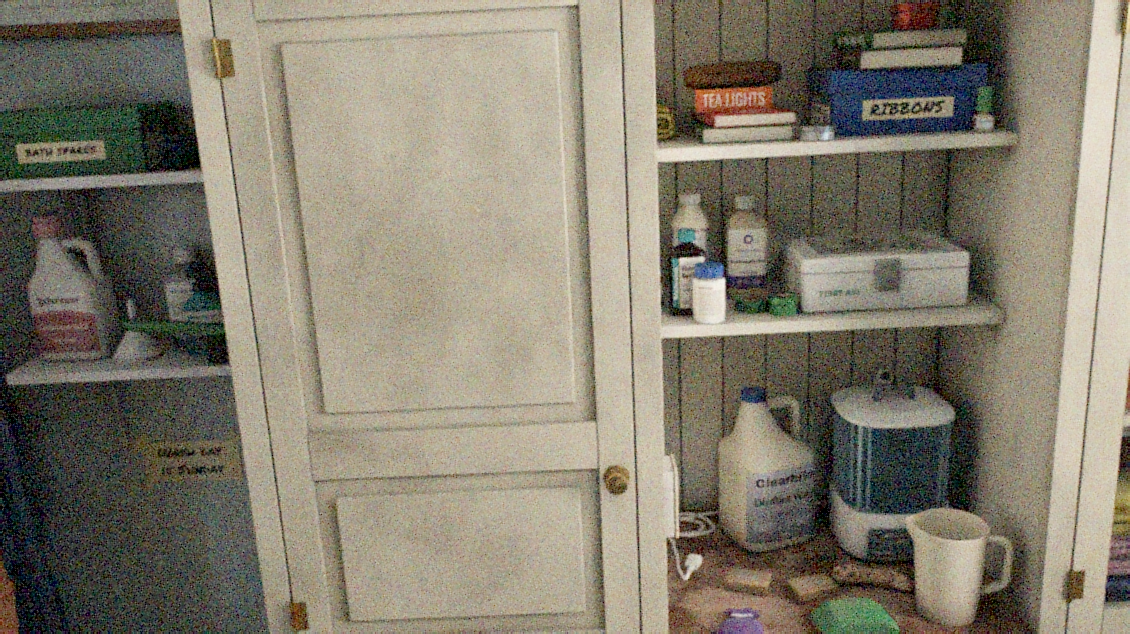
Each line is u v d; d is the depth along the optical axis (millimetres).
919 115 1552
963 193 1730
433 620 1495
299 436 1409
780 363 1891
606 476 1423
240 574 2027
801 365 1892
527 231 1332
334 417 1409
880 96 1545
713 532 1878
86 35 1737
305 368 1390
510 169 1310
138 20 1722
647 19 1257
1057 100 1377
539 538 1453
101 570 2025
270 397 1394
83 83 1767
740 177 1797
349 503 1439
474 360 1381
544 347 1375
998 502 1640
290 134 1303
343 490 1439
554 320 1365
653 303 1356
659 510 1439
